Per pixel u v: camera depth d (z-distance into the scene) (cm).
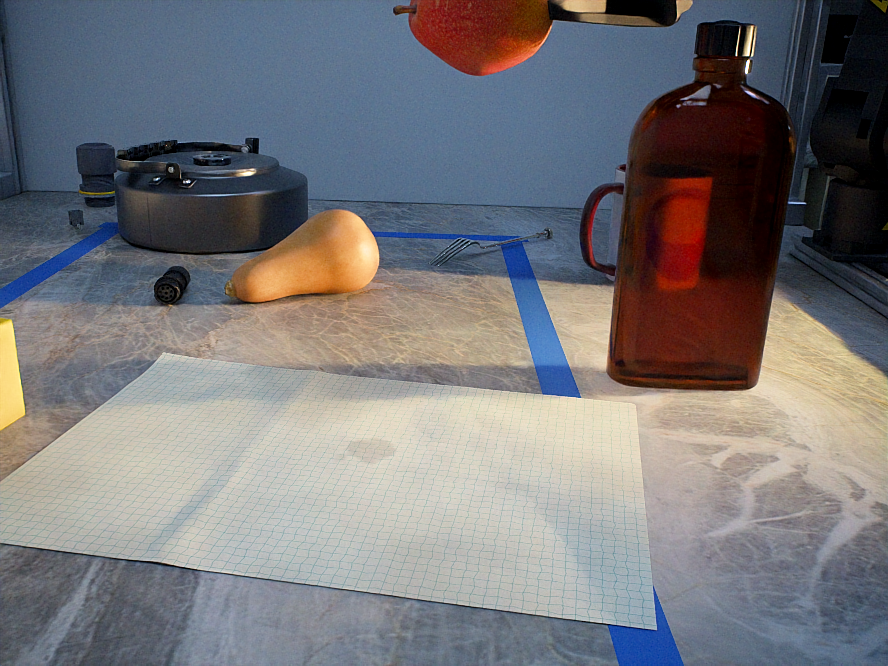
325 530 37.9
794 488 42.9
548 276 77.9
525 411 50.3
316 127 104.4
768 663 30.9
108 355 56.5
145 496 40.0
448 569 35.5
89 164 96.8
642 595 34.2
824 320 68.5
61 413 48.1
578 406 51.1
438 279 75.8
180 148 93.6
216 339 59.9
